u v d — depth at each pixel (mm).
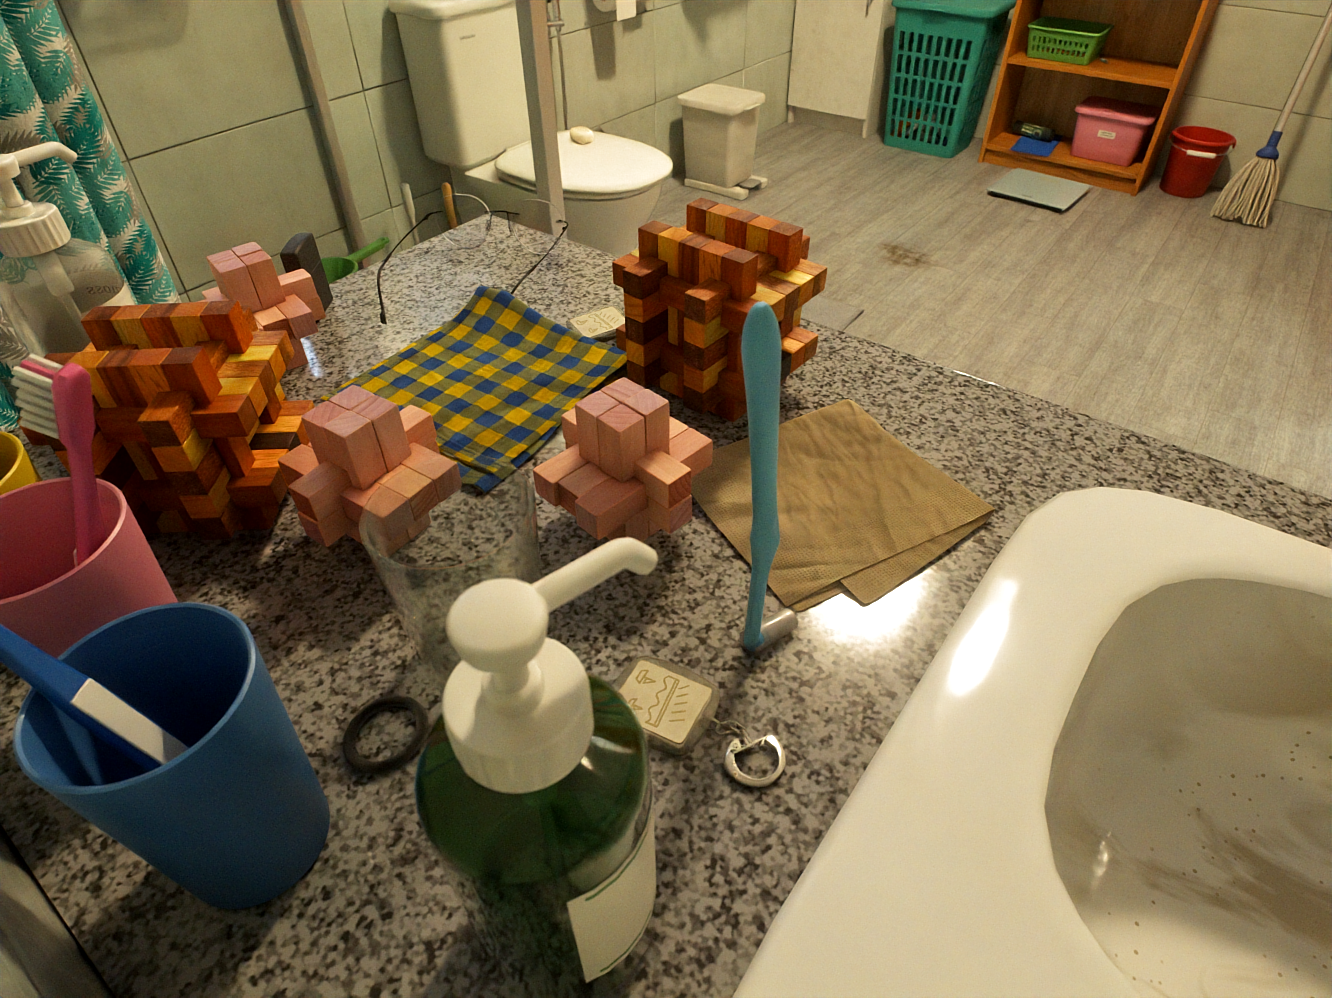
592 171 1935
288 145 1859
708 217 468
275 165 1854
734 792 304
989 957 244
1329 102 2660
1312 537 402
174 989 254
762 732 323
